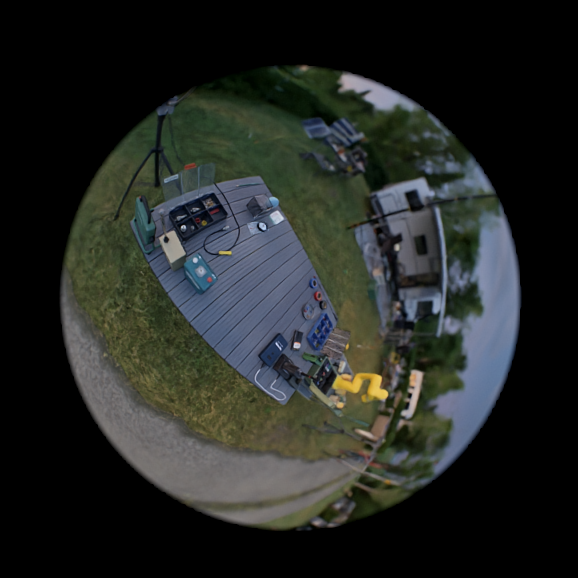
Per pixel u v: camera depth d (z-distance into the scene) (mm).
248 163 1322
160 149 330
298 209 1861
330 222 2448
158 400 664
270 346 607
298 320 758
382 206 3941
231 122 1048
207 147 928
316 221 2144
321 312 895
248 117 1233
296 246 780
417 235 3699
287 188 1731
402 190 3091
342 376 1255
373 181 5757
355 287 2894
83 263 294
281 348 645
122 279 578
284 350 685
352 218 3288
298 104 1660
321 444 2042
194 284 370
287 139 1854
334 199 2713
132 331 631
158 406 649
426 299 4754
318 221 2160
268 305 641
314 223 2082
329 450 2262
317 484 1994
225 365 1127
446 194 4761
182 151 744
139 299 692
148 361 682
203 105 634
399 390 5975
